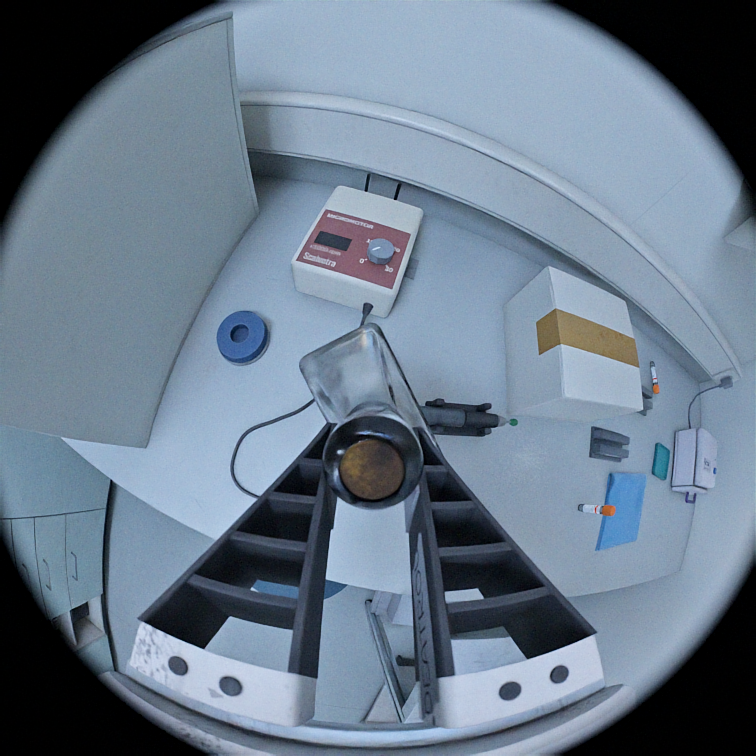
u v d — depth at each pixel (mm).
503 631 462
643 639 369
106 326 197
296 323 396
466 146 299
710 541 345
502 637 430
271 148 359
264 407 361
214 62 132
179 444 327
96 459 289
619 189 284
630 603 518
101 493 823
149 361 288
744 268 206
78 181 92
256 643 914
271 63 228
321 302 409
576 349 311
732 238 182
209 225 312
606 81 138
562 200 321
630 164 234
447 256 468
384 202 384
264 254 415
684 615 285
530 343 372
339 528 339
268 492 70
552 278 333
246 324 360
